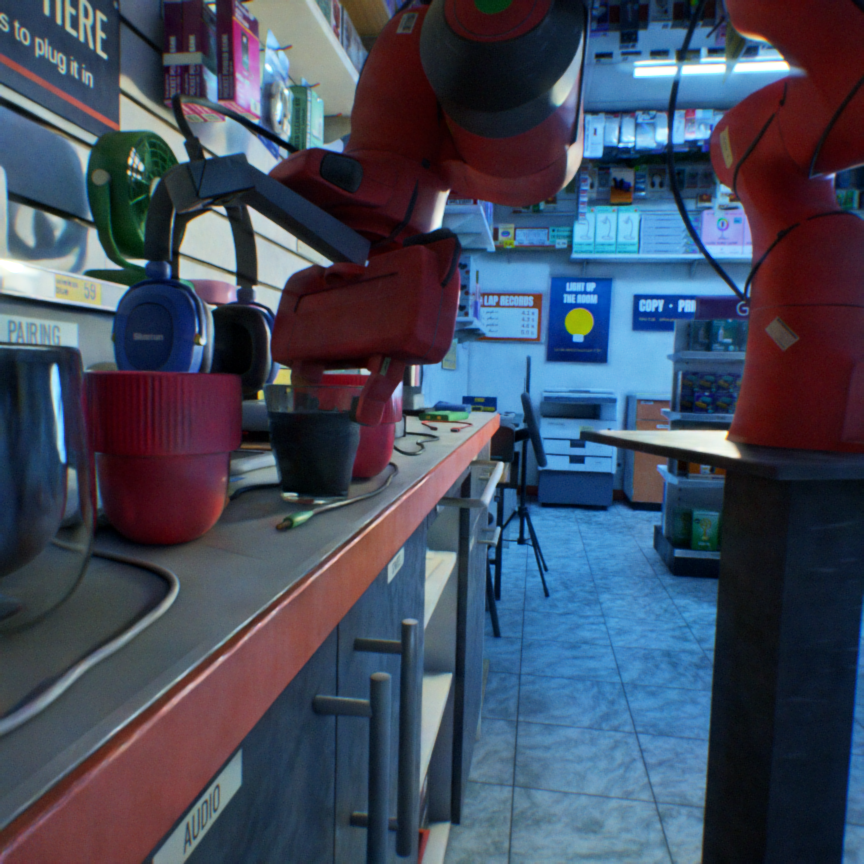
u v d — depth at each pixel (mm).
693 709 2163
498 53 407
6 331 652
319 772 417
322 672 416
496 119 437
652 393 5864
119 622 255
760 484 734
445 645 1378
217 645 237
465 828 1562
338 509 481
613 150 5769
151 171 953
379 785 395
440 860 1290
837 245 680
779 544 707
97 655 218
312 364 565
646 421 5383
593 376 5927
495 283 5996
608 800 1681
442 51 424
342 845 478
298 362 563
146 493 352
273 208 480
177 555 350
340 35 1570
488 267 5995
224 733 230
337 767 458
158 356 585
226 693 230
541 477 5490
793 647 710
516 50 406
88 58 915
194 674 213
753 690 742
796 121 687
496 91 420
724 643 787
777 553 710
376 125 514
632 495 5441
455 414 1504
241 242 728
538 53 409
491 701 2181
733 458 596
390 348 456
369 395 478
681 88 4562
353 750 499
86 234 934
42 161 847
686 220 698
